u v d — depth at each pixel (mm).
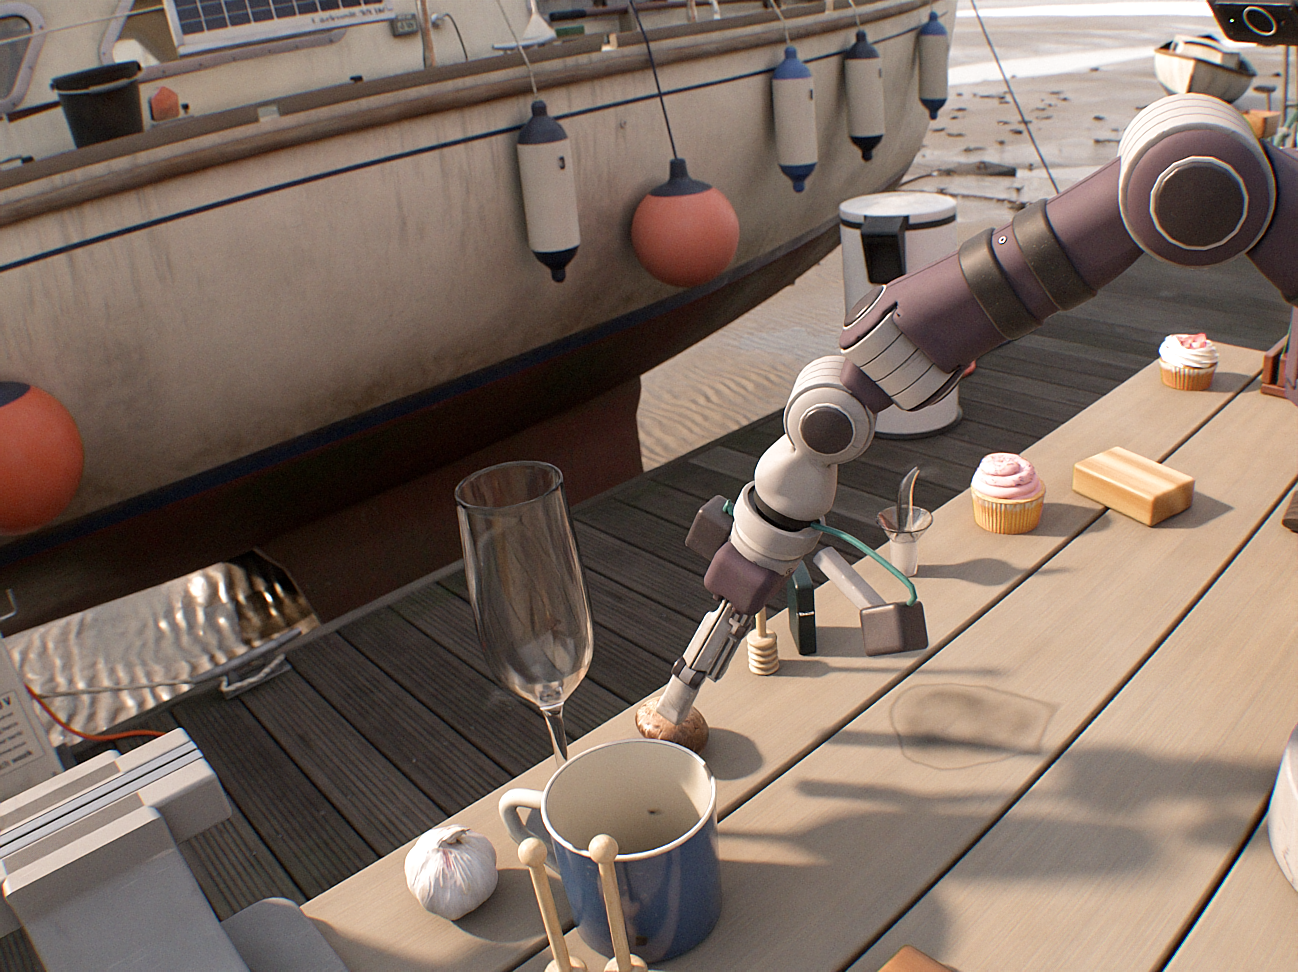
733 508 538
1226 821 502
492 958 490
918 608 481
